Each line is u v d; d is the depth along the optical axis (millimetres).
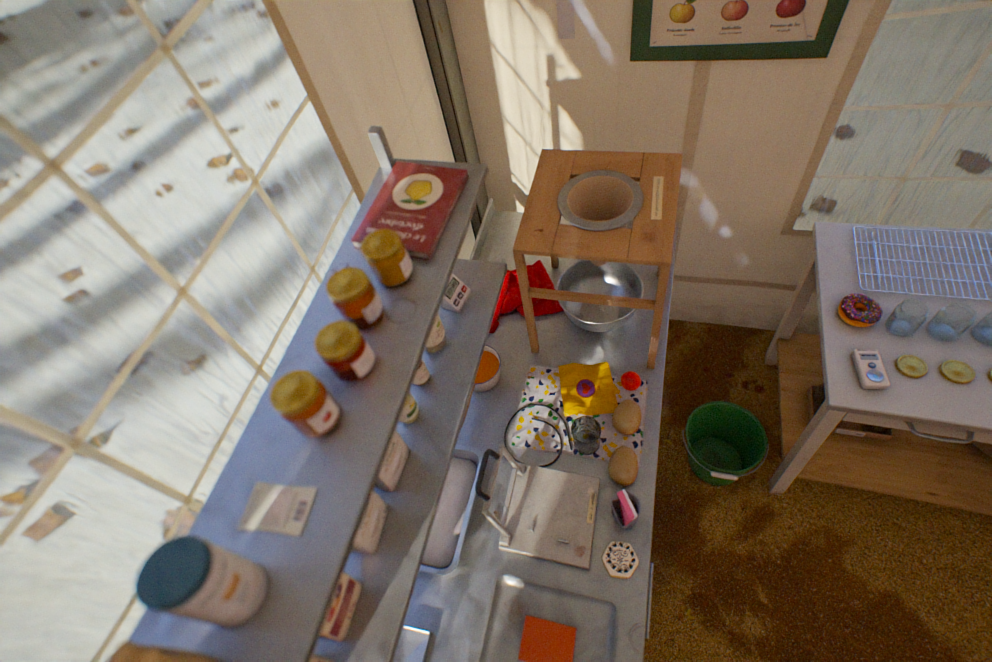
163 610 663
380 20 1505
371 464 871
